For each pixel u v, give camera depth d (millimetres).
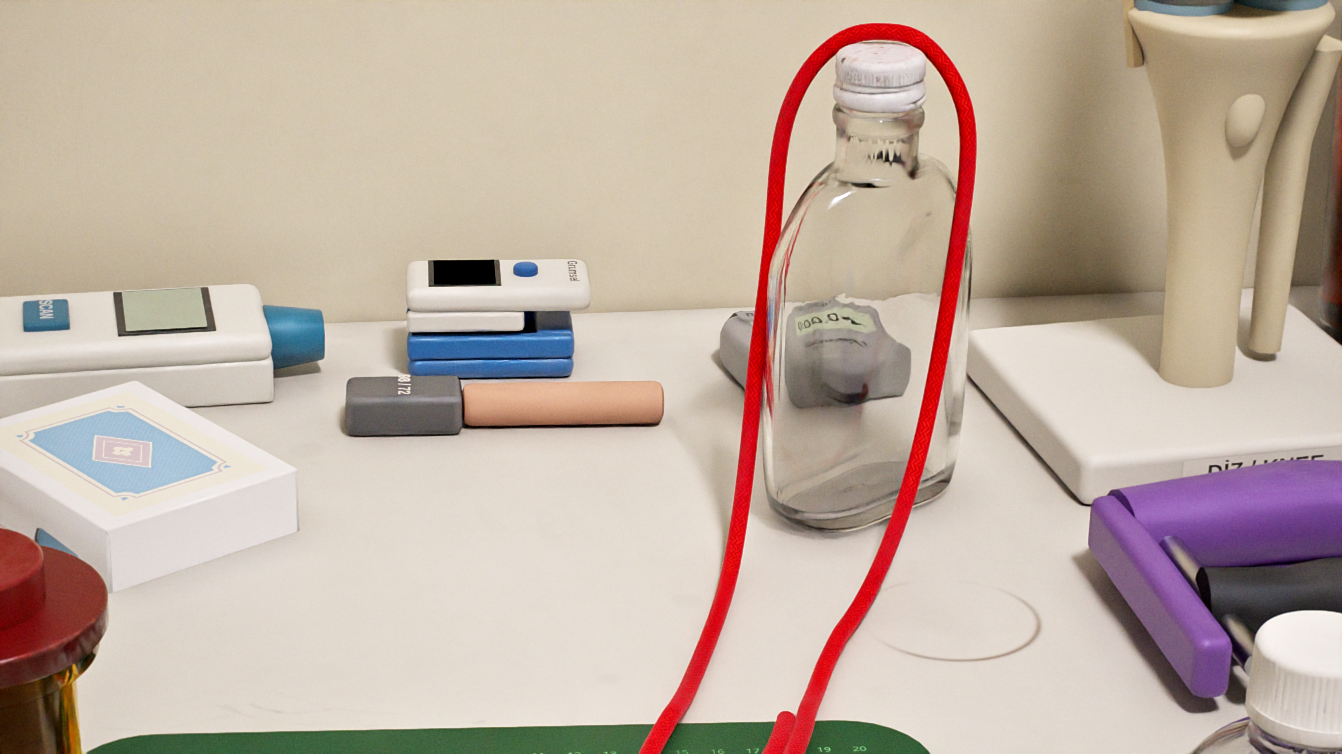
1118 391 1090
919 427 999
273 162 1162
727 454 1079
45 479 998
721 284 1207
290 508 1012
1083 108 1201
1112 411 1074
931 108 1192
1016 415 1096
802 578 992
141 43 1137
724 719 907
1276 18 1033
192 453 1019
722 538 1018
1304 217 1232
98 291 1171
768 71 1176
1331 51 1068
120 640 945
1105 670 939
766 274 1008
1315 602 933
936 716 911
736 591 983
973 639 956
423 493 1046
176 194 1161
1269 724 665
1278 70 1039
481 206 1180
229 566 993
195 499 987
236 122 1154
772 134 1186
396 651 942
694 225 1196
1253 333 1115
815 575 994
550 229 1188
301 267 1179
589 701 916
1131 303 1218
